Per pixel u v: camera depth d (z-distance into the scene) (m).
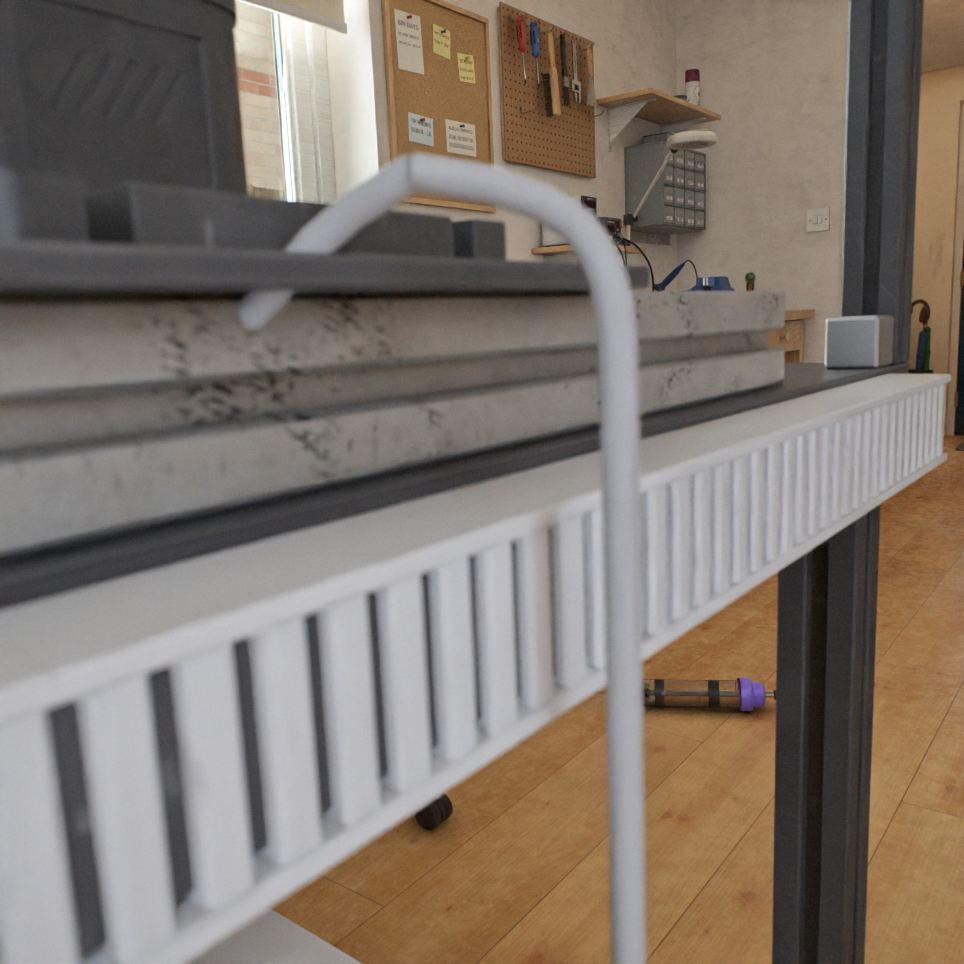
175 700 0.115
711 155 3.667
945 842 1.450
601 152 3.265
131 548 0.142
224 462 0.165
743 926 1.274
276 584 0.129
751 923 1.280
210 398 0.169
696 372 0.317
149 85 0.206
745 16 3.497
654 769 1.724
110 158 0.199
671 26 3.637
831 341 0.470
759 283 3.634
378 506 0.180
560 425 0.251
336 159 2.443
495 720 0.167
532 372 0.251
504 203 0.146
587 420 0.262
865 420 0.342
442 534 0.155
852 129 0.474
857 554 0.486
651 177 3.348
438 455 0.211
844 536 0.488
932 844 1.447
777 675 0.526
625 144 3.403
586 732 1.890
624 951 0.161
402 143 2.409
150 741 0.110
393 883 1.408
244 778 0.125
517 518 0.165
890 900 1.315
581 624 0.187
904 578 2.847
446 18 2.516
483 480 0.206
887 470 0.368
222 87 0.221
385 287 0.170
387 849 1.500
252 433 0.169
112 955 0.111
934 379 0.419
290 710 0.127
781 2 3.409
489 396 0.225
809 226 3.472
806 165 3.450
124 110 0.201
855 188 0.478
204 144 0.218
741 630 2.450
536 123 2.883
